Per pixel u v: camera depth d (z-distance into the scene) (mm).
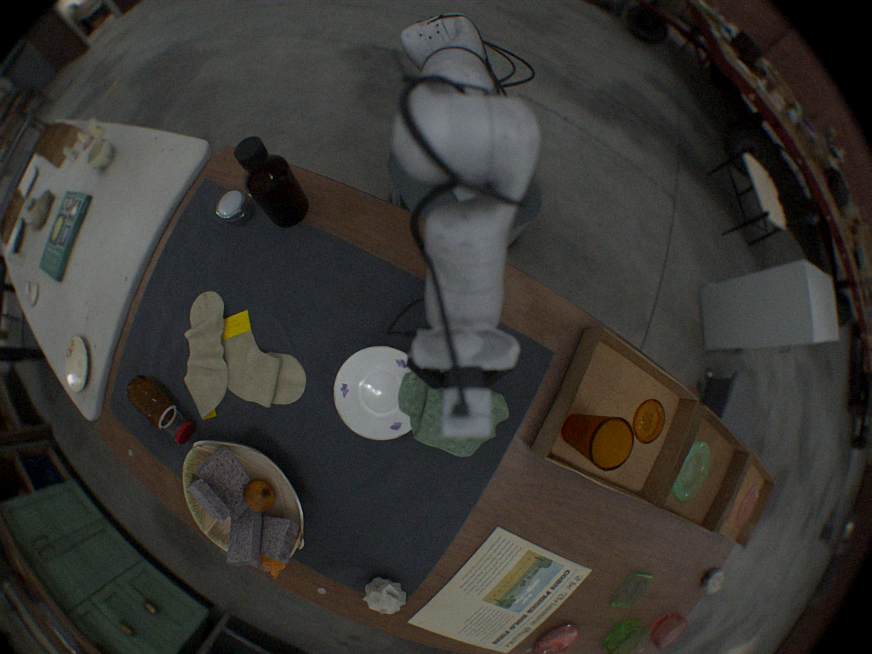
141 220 513
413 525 497
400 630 488
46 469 1016
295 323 507
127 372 501
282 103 1289
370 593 436
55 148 508
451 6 1336
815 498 1224
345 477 499
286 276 510
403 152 183
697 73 1374
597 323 513
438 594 490
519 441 504
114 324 505
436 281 217
